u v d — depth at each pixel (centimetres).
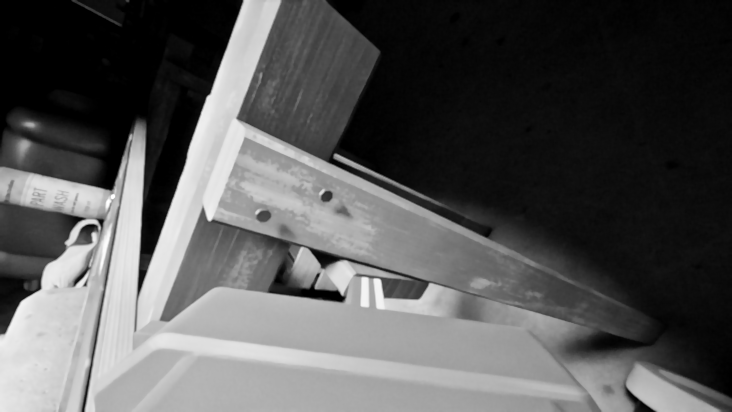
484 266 24.4
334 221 16.9
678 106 61.5
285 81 15.6
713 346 51.6
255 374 5.4
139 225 30.8
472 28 105.4
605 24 74.7
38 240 63.6
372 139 133.6
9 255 63.1
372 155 131.2
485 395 5.8
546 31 85.4
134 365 5.8
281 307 7.4
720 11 59.9
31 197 51.3
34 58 328.8
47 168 58.6
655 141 62.9
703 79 59.6
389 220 18.4
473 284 24.9
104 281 22.3
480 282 25.2
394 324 7.4
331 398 5.2
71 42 331.8
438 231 20.6
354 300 11.1
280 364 5.8
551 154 77.4
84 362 17.7
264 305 7.4
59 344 24.3
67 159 59.5
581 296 34.5
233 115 15.2
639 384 46.5
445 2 118.2
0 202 50.1
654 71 65.6
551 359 6.9
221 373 5.3
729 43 58.0
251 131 13.5
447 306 89.7
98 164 63.1
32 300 26.1
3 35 310.2
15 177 50.1
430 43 119.4
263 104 15.6
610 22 73.9
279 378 5.4
